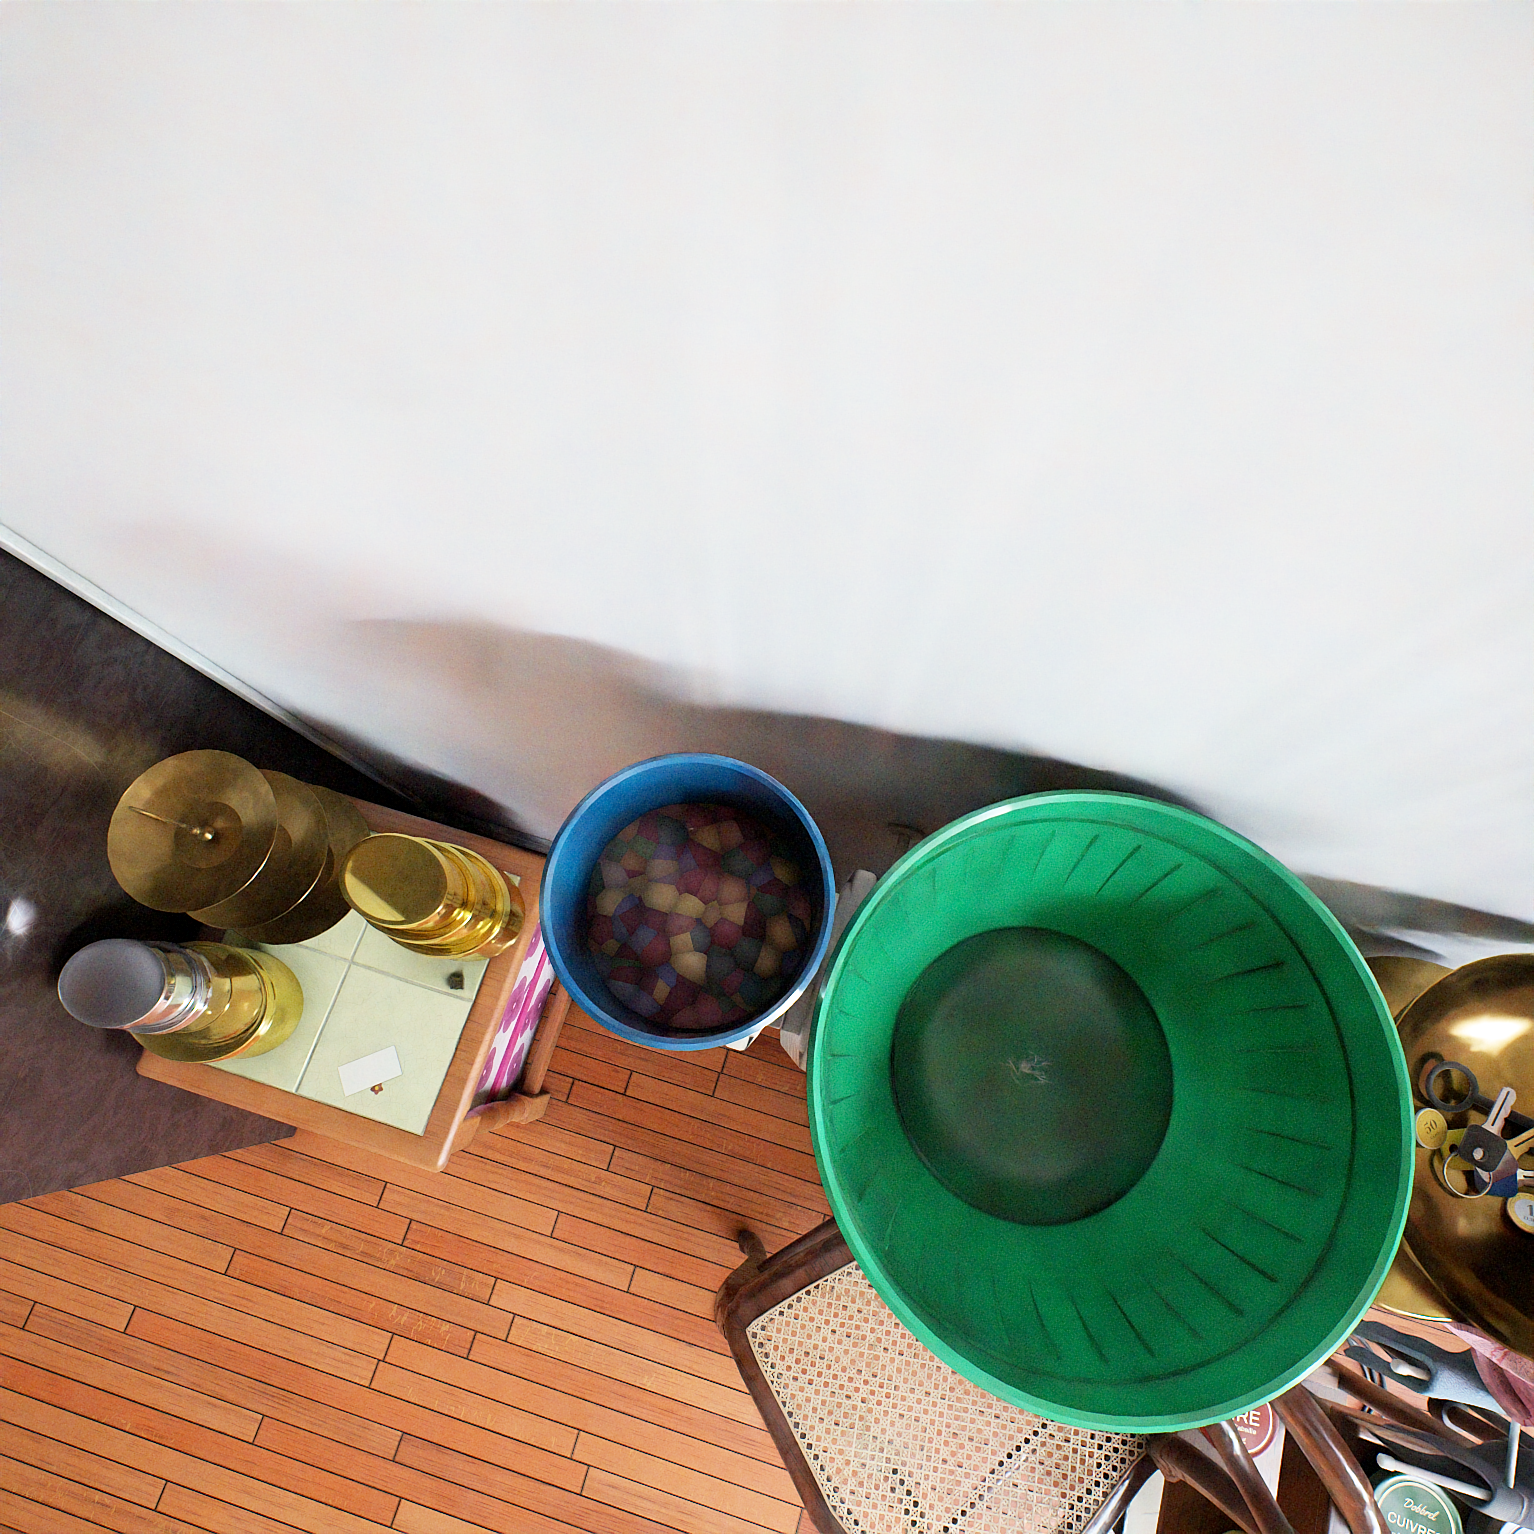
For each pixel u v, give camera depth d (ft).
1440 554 0.869
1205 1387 1.397
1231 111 0.560
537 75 0.676
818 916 1.581
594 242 0.814
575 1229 4.811
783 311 0.825
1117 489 0.918
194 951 3.159
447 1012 3.455
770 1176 4.893
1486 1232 1.709
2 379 1.462
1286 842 1.712
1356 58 0.515
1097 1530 3.231
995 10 0.546
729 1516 4.478
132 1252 4.755
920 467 0.979
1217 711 1.302
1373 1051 1.521
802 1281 3.431
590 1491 4.498
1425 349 0.672
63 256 1.083
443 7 0.648
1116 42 0.543
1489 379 0.680
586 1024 5.090
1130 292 0.700
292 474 1.476
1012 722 1.560
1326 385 0.727
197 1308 4.689
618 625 1.678
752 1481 4.518
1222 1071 1.825
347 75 0.725
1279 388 0.743
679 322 0.878
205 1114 4.040
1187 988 1.878
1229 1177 1.736
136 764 3.055
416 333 1.020
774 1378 3.341
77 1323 4.665
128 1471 4.495
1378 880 1.758
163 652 3.029
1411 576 0.910
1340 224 0.605
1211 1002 1.842
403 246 0.893
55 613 2.594
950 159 0.642
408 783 4.576
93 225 1.008
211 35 0.728
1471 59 0.500
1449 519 0.823
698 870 1.723
